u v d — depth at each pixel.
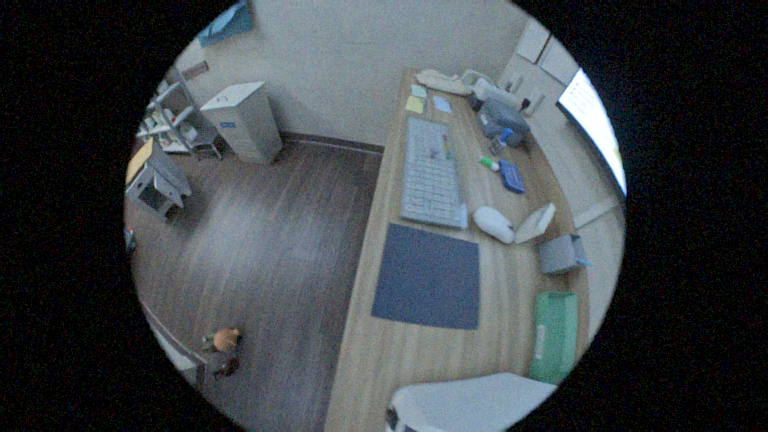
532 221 0.304
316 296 0.888
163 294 0.666
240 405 0.475
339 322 0.835
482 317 0.244
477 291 0.263
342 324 0.832
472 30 0.520
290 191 1.197
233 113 0.801
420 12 0.510
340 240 1.061
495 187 0.393
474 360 0.208
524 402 0.083
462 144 0.463
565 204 0.333
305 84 0.972
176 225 0.937
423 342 0.222
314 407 0.579
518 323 0.237
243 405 0.482
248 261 0.924
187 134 1.140
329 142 1.435
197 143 1.090
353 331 0.224
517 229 0.339
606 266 0.177
